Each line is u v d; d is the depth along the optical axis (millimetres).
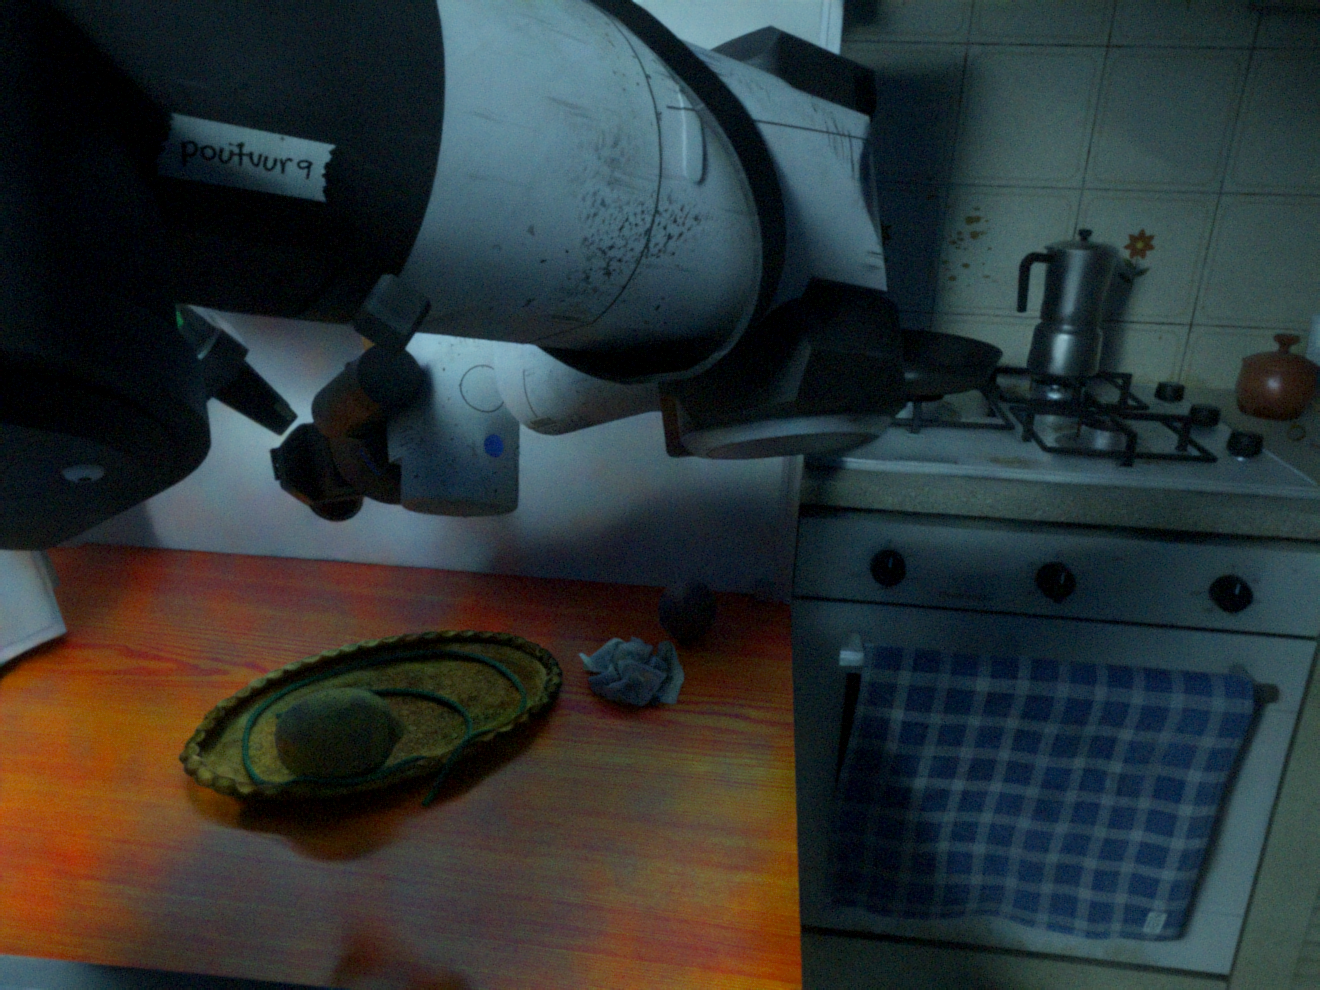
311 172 204
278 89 195
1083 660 1265
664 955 673
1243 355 1700
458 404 569
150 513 1234
